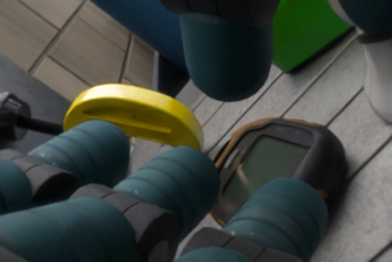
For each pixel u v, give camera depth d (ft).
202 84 0.537
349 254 0.583
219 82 0.521
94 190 0.437
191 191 0.474
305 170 0.646
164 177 0.466
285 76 1.046
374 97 0.661
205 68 0.516
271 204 0.429
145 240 0.395
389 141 0.645
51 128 1.157
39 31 3.719
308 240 0.419
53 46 3.730
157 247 0.414
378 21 0.371
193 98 1.490
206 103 1.364
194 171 0.490
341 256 0.592
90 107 1.068
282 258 0.364
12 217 0.321
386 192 0.593
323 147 0.659
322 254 0.624
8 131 1.130
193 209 0.474
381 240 0.546
